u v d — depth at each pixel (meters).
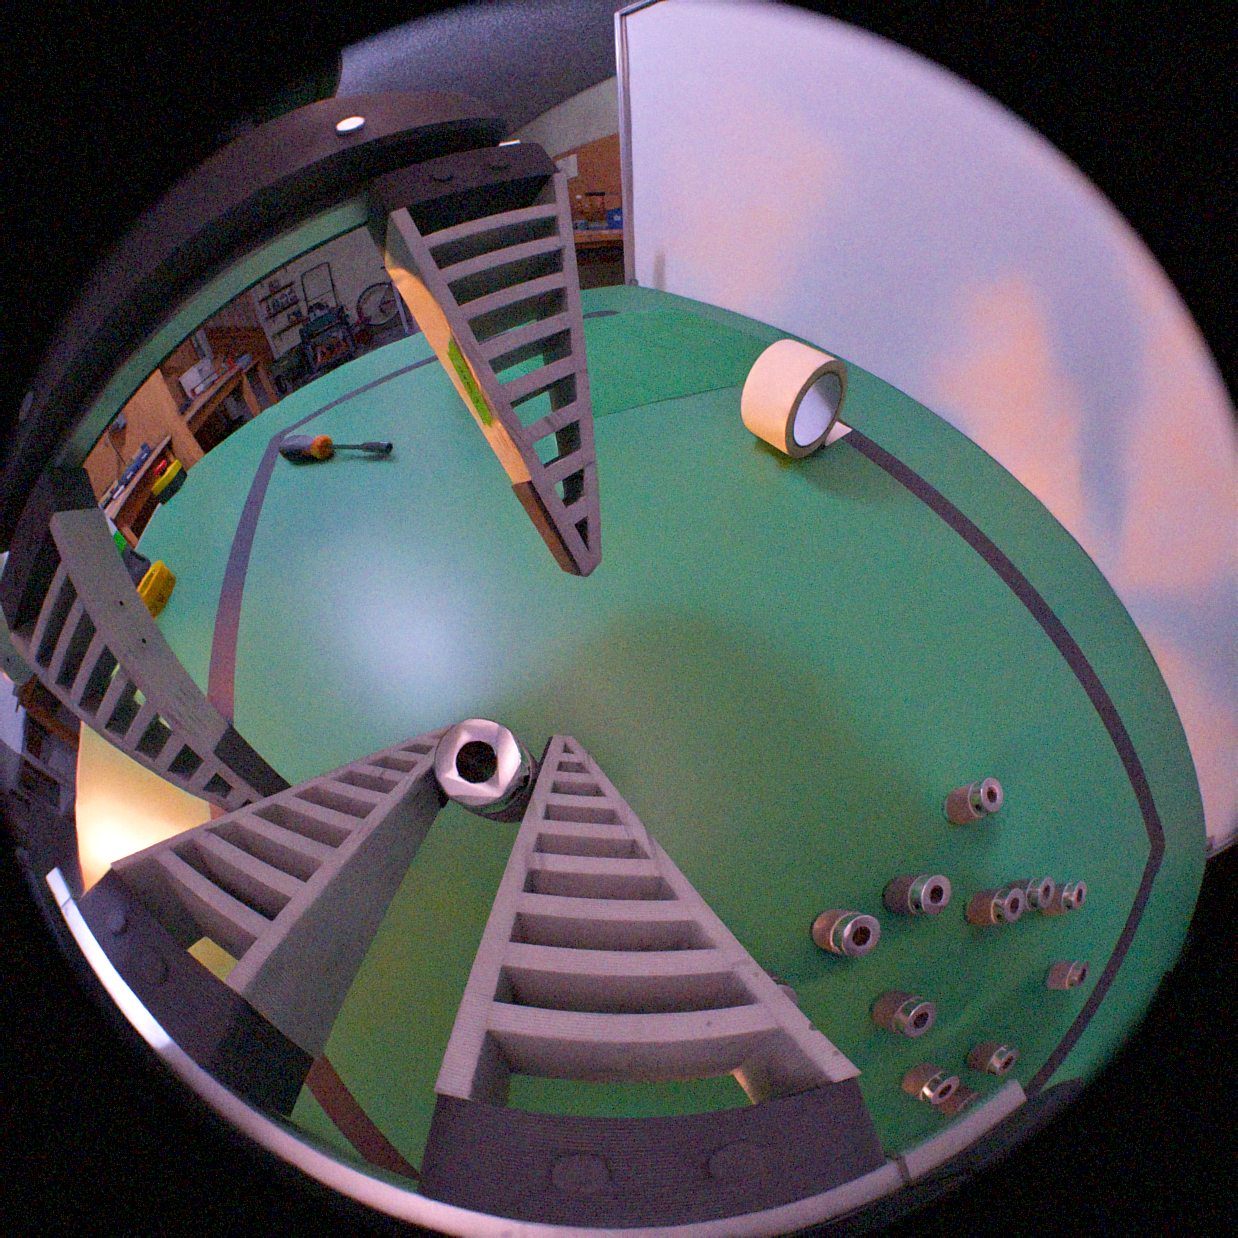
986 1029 0.069
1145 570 0.167
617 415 0.337
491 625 0.215
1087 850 0.108
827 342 0.480
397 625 0.217
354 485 0.306
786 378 0.233
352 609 0.225
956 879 0.127
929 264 0.248
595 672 0.198
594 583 0.228
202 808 0.144
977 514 0.271
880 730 0.175
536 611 0.219
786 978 0.117
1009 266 0.152
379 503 0.285
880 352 0.411
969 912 0.112
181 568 0.278
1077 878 0.100
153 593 0.228
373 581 0.237
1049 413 0.230
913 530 0.254
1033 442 0.272
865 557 0.238
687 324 0.525
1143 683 0.159
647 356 0.428
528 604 0.222
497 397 0.056
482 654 0.205
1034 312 0.167
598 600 0.222
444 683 0.196
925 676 0.189
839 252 0.345
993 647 0.197
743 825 0.156
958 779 0.156
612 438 0.314
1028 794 0.142
